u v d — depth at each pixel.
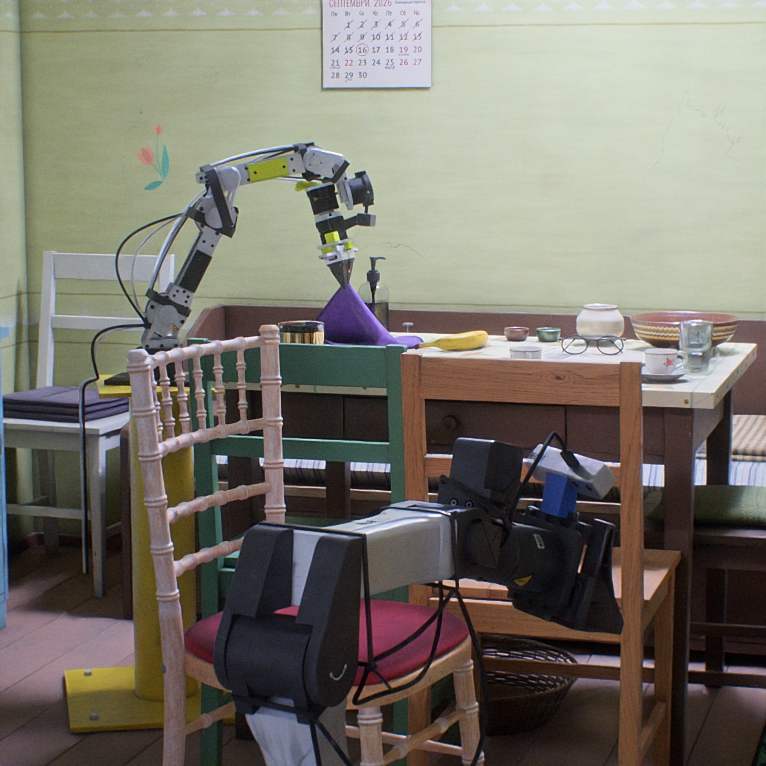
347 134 5.351
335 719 1.489
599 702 4.243
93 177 5.578
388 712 4.178
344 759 1.453
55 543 5.632
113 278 5.488
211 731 3.631
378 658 1.505
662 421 3.680
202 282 5.528
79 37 5.532
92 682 4.350
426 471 3.333
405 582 1.590
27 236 5.660
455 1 5.218
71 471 5.722
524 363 3.236
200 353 3.082
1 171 5.508
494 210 5.265
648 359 3.724
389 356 3.399
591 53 5.135
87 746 3.964
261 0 5.368
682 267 5.144
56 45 5.555
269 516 3.208
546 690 3.993
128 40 5.492
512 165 5.234
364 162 5.348
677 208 5.127
